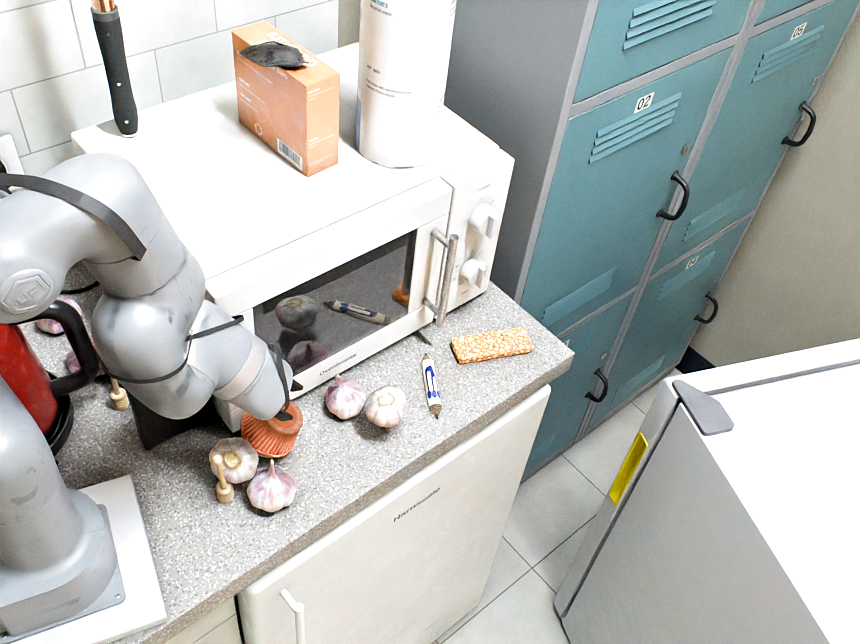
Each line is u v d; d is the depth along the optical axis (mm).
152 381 734
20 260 593
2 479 704
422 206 1021
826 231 1903
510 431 1259
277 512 1003
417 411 1129
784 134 1773
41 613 843
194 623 1033
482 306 1280
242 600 1052
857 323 1944
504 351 1203
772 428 1246
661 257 1737
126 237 637
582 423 2124
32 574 825
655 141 1363
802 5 1420
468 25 1176
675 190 1559
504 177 1108
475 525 1447
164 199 965
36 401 976
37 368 980
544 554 2004
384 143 1025
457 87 1254
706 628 1291
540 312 1488
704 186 1645
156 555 949
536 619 1891
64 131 1133
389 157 1039
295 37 1297
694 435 1236
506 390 1171
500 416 1219
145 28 1118
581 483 2155
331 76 945
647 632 1483
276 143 1038
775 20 1381
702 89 1359
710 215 1772
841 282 1930
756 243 2065
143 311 707
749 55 1399
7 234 592
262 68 977
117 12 919
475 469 1261
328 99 963
